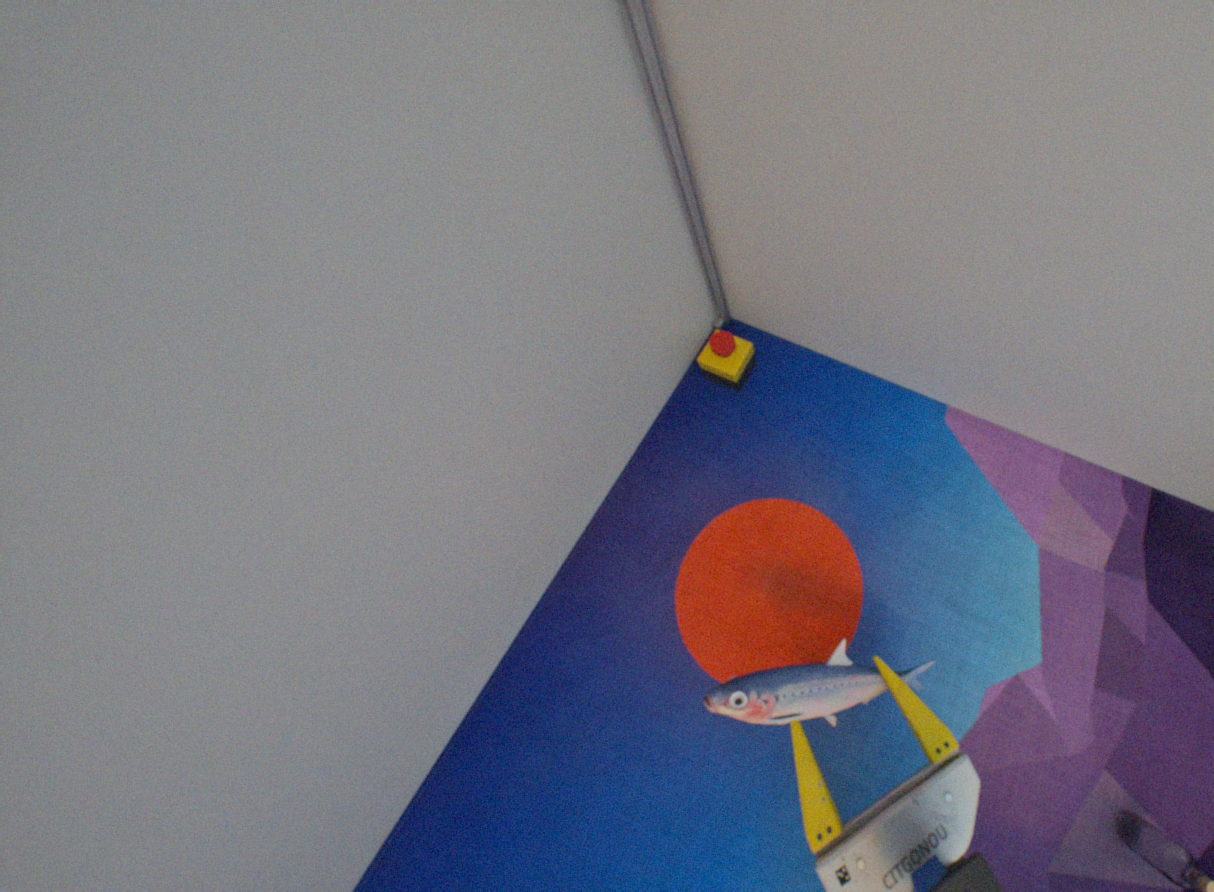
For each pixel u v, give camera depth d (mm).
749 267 530
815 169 369
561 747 458
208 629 225
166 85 152
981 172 314
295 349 212
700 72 333
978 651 515
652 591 518
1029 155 291
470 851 424
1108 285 354
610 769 454
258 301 194
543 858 425
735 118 356
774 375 632
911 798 280
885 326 524
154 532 193
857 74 290
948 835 267
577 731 464
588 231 354
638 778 453
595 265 376
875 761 470
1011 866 444
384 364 252
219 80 161
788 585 530
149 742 221
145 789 227
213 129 164
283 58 173
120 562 187
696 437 591
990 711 494
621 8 298
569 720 467
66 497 167
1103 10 218
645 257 435
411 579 330
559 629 498
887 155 332
